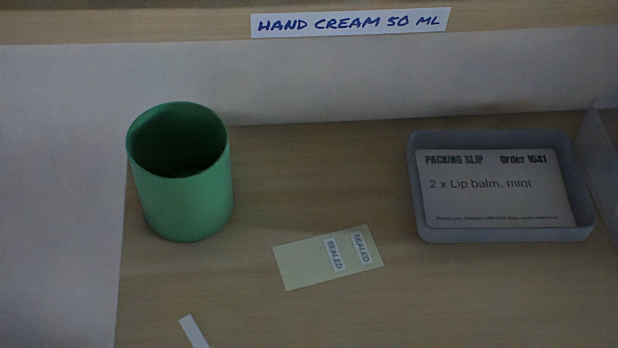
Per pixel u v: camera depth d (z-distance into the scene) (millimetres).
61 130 776
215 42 690
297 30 362
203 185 634
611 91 812
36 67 697
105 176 852
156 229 700
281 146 779
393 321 667
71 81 717
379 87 767
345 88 763
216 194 661
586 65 771
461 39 720
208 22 353
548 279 700
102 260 1015
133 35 356
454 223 724
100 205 901
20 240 950
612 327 675
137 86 731
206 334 651
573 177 753
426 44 720
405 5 357
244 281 683
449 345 656
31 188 858
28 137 781
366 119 810
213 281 682
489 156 776
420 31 371
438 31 373
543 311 680
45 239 954
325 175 759
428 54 732
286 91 758
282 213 729
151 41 360
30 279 1039
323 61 726
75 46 679
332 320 664
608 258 717
